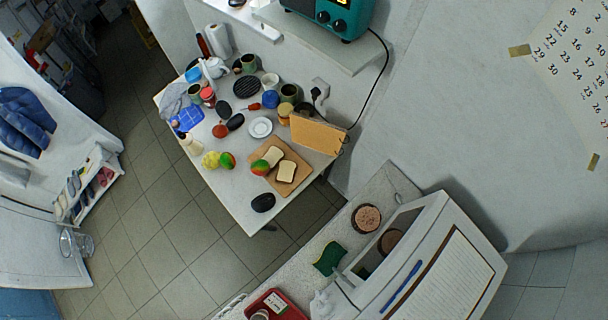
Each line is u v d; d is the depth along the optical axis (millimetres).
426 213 423
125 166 1646
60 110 889
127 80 2105
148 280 1263
